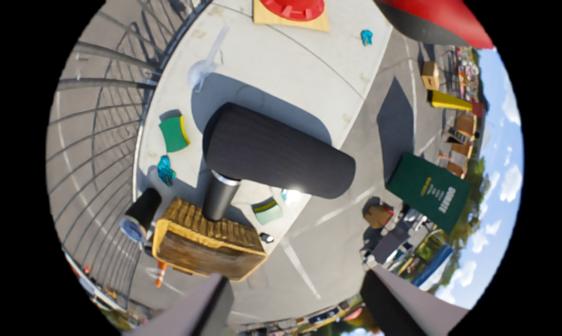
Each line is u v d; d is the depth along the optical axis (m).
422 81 1.552
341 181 0.332
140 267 1.175
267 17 0.261
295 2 0.219
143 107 0.735
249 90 0.341
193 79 0.283
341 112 0.443
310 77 0.373
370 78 0.429
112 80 0.233
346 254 2.542
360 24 0.335
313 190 0.328
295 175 0.283
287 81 0.360
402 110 1.565
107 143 0.647
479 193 12.081
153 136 0.294
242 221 0.479
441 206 1.059
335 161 0.317
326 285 3.239
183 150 0.339
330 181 0.320
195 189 0.387
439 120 2.242
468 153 2.746
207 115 0.331
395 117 1.555
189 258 0.386
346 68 0.391
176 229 0.402
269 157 0.253
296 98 0.385
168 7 0.438
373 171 1.745
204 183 0.390
